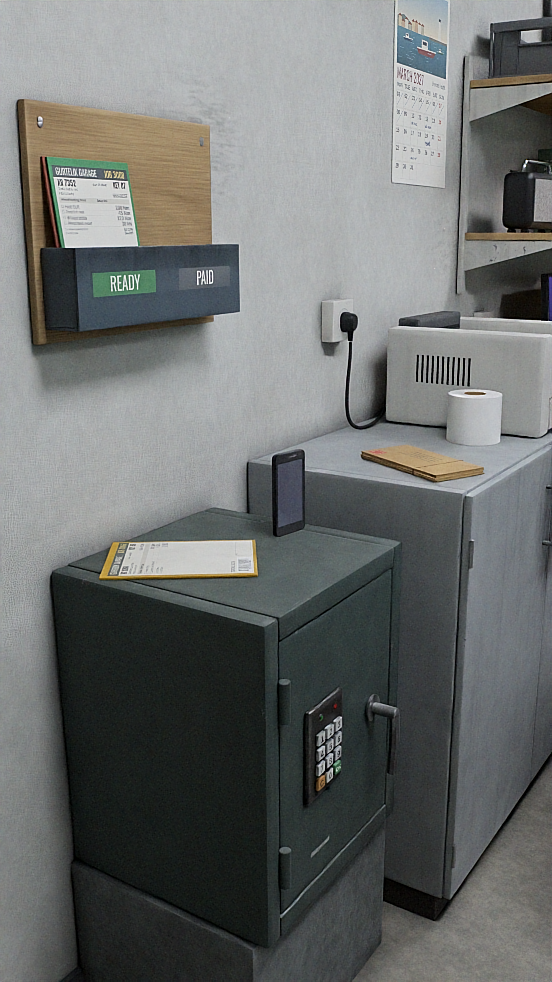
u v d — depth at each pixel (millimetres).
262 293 1735
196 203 1512
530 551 1851
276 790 1253
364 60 1929
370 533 1652
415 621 1643
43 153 1230
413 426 2078
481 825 1838
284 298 1800
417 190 2221
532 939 1723
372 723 1494
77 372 1363
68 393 1354
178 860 1360
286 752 1266
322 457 1794
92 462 1416
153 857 1389
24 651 1350
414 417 2073
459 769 1671
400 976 1640
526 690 1971
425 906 1778
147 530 1549
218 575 1334
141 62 1381
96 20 1294
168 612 1254
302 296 1853
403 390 2073
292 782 1293
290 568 1371
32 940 1446
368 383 2144
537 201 2406
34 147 1215
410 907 1799
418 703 1678
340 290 1977
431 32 2167
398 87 2066
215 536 1519
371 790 1530
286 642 1224
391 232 2138
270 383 1800
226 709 1237
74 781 1451
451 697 1637
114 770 1392
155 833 1374
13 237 1228
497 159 2625
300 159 1779
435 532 1581
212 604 1239
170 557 1407
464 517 1548
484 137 2524
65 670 1400
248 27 1586
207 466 1666
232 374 1691
